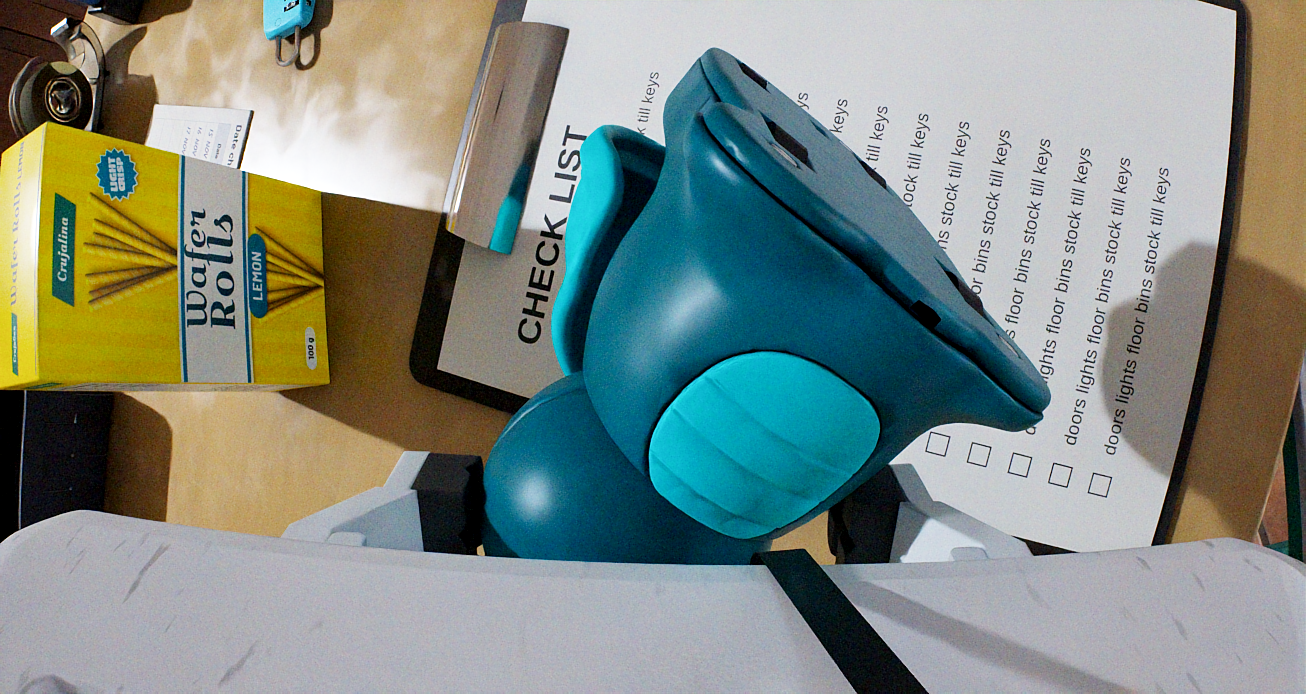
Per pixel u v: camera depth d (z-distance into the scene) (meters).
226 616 0.091
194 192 0.329
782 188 0.104
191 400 0.442
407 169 0.390
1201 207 0.258
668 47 0.339
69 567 0.095
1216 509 0.254
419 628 0.093
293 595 0.097
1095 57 0.275
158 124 0.469
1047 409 0.278
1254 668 0.079
